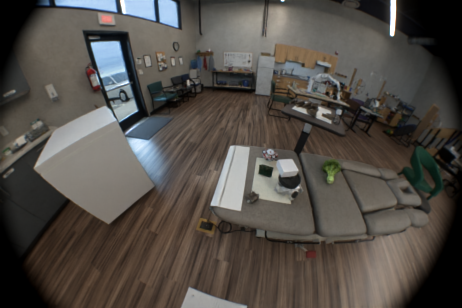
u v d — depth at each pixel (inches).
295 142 80.79
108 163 29.11
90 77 47.18
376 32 77.02
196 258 30.61
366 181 25.59
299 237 31.88
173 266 27.86
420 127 67.90
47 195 24.92
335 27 100.42
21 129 18.77
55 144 18.58
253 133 88.54
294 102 32.19
